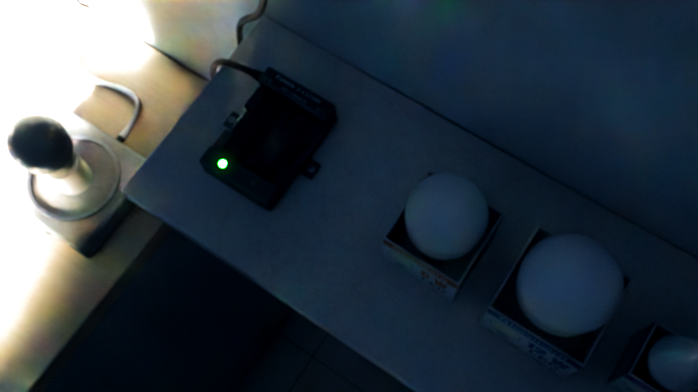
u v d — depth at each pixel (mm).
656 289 614
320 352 1730
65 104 982
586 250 502
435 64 609
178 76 989
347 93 688
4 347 875
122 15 982
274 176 647
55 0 1037
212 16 805
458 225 526
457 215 525
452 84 620
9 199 902
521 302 536
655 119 504
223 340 1412
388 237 592
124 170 908
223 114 686
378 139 671
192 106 691
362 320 615
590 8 452
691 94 465
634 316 607
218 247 642
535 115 585
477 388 592
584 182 627
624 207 623
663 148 525
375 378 1705
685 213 578
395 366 601
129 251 908
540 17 485
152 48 1006
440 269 625
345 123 678
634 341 580
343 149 669
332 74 696
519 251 629
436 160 661
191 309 1171
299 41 710
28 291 897
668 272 618
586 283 492
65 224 888
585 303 493
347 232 642
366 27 626
